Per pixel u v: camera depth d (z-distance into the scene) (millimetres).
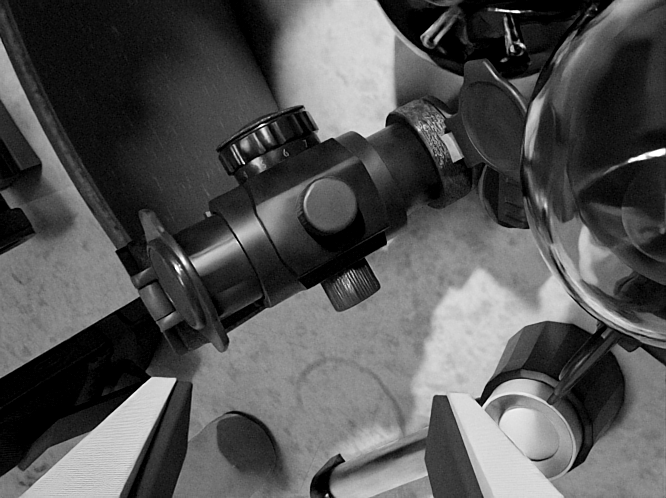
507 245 308
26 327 440
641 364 305
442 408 106
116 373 364
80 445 81
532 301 313
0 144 378
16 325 443
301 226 228
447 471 96
